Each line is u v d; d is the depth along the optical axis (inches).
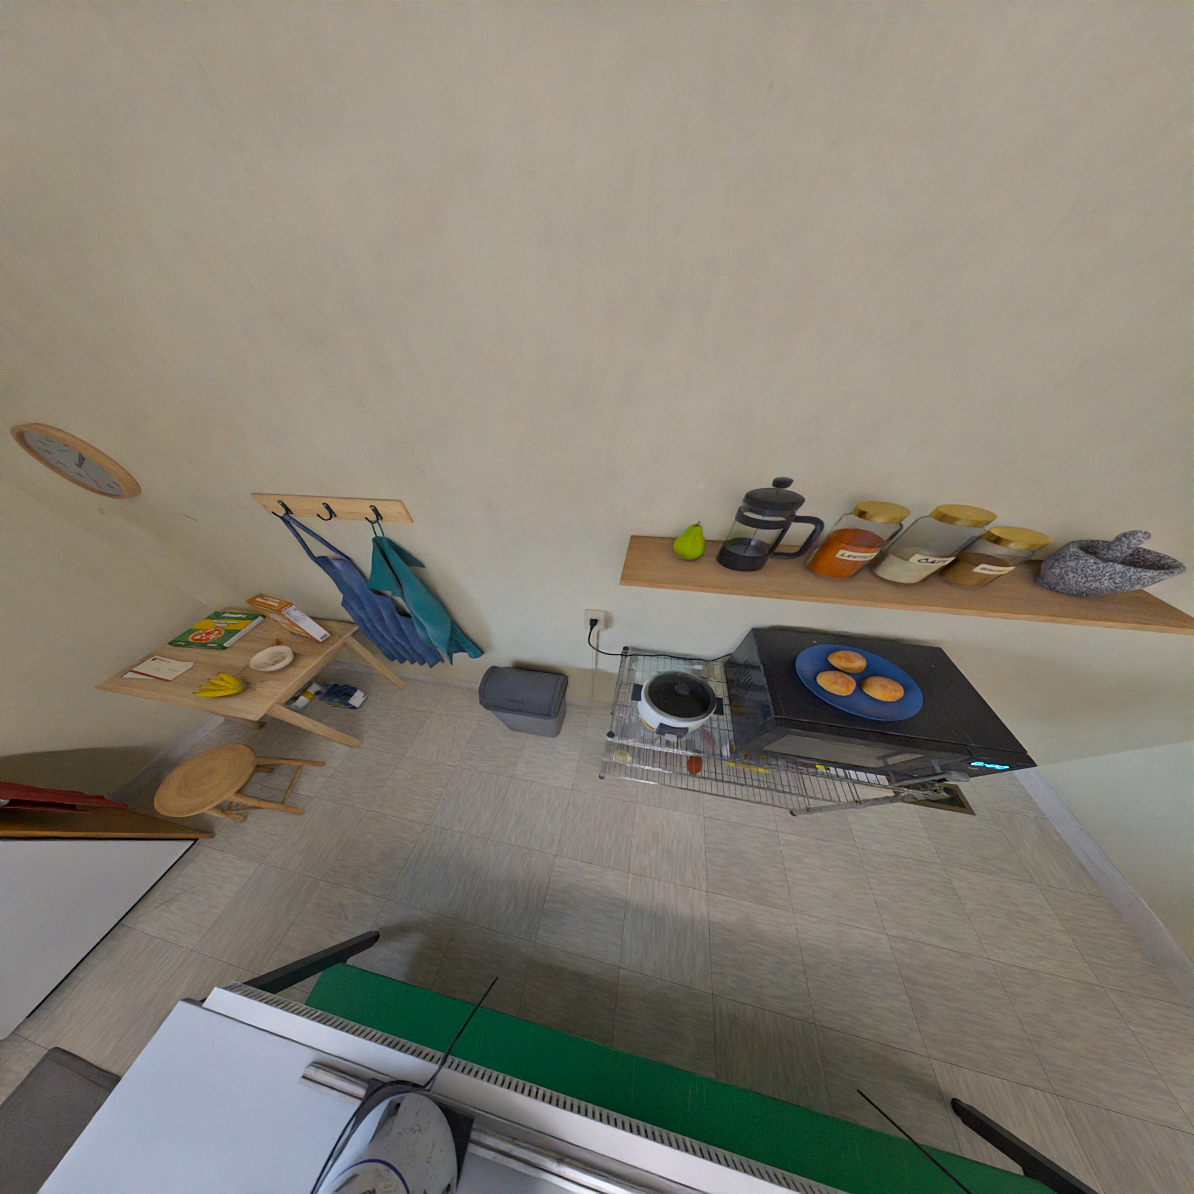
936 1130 34.66
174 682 52.13
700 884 50.78
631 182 15.67
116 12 14.54
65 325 26.43
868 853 53.05
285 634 60.06
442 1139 19.74
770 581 26.12
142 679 52.85
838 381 20.27
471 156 15.92
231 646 58.09
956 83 12.45
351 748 70.03
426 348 22.98
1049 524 24.81
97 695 57.66
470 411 26.00
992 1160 33.32
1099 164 13.21
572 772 64.57
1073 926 45.90
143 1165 20.46
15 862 37.64
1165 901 43.62
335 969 39.66
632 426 24.66
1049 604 22.89
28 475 44.00
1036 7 11.20
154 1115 21.80
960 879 50.18
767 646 36.52
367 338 23.16
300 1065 23.13
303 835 57.77
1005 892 48.87
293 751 69.96
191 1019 24.90
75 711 55.61
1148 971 42.53
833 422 22.07
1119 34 11.29
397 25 13.57
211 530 46.58
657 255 17.42
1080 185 13.64
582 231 17.22
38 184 19.73
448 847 55.65
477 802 60.94
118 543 54.94
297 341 24.18
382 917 49.11
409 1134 19.37
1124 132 12.61
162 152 17.72
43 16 14.97
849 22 11.93
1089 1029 39.23
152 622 62.71
